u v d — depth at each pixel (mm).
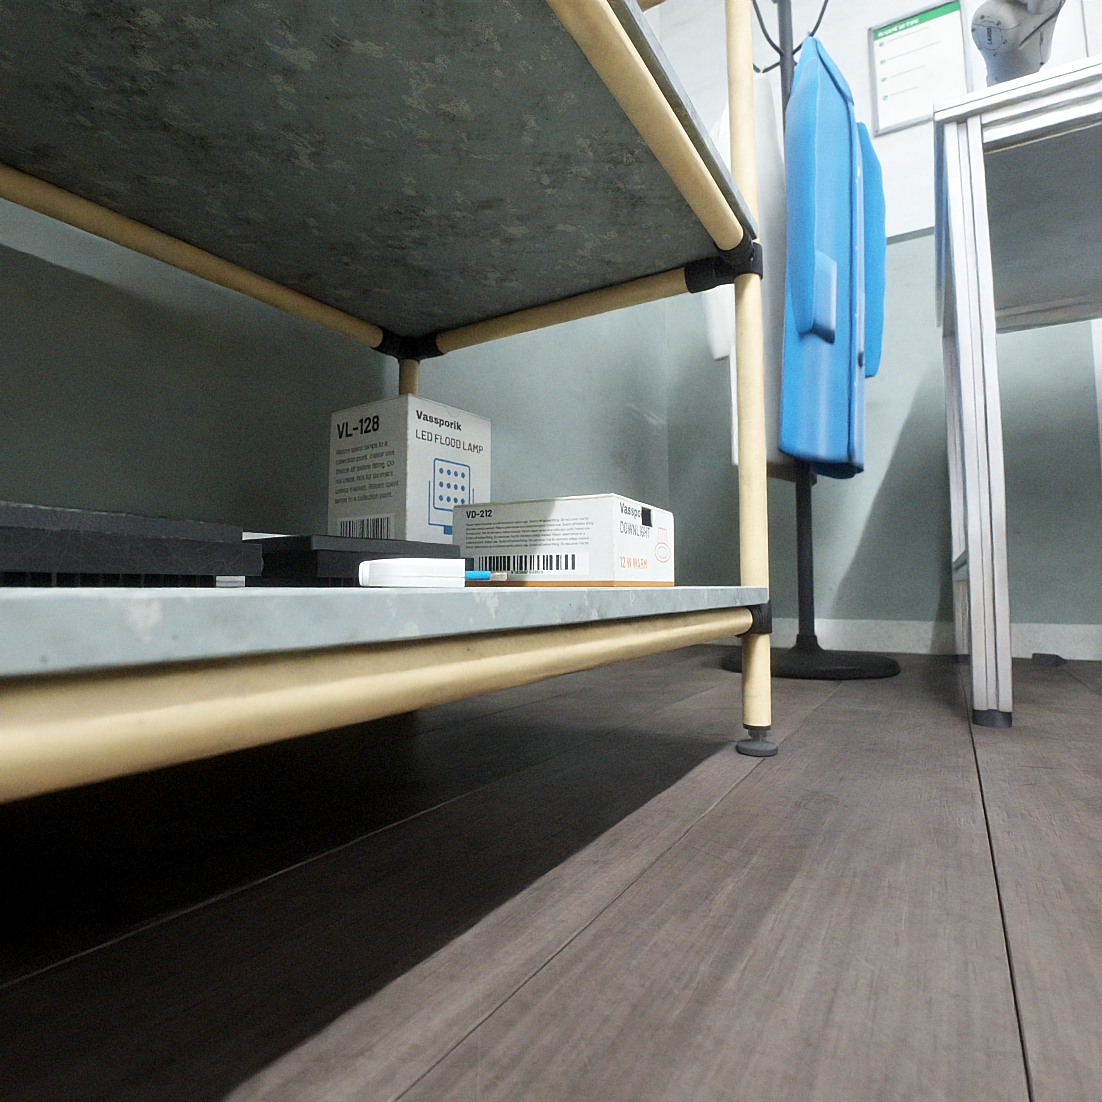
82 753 135
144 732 146
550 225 640
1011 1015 245
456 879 372
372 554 404
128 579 288
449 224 637
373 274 740
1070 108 743
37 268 600
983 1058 223
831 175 1254
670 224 637
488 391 1214
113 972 274
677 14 2045
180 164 537
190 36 408
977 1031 237
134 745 144
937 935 306
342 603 191
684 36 2029
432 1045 234
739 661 1265
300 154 528
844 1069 220
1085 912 322
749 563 658
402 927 318
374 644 216
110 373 655
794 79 1209
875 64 1714
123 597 139
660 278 727
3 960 280
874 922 319
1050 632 1452
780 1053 229
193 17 393
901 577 1632
